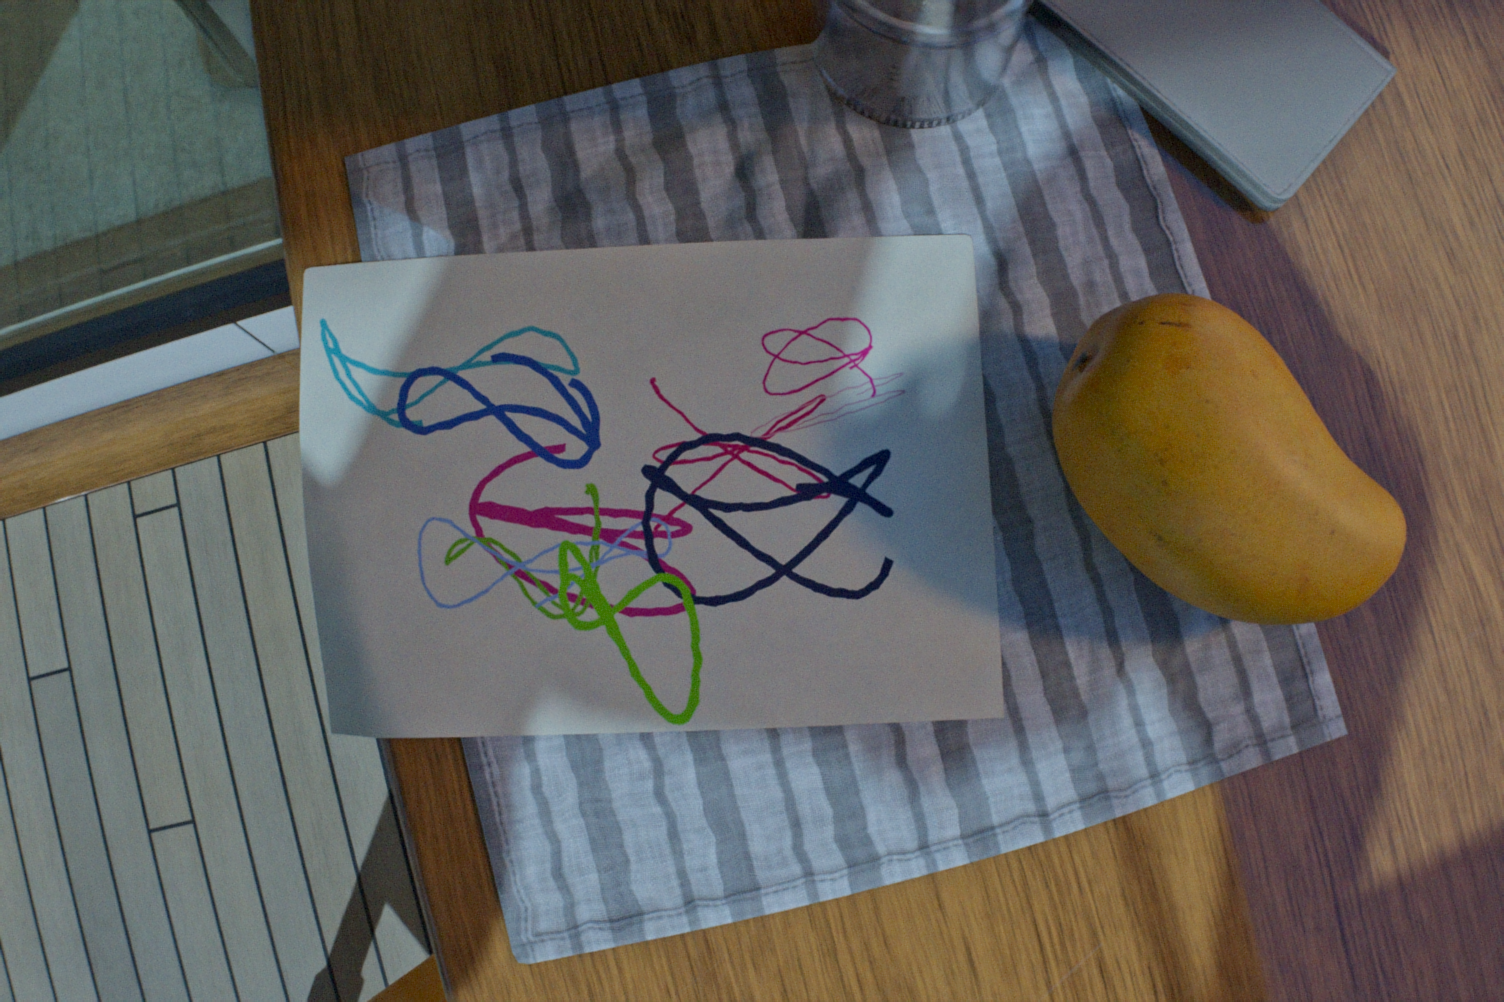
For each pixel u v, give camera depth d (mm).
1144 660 371
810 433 380
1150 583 374
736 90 397
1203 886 362
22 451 1258
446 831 364
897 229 390
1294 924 360
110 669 1224
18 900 1188
